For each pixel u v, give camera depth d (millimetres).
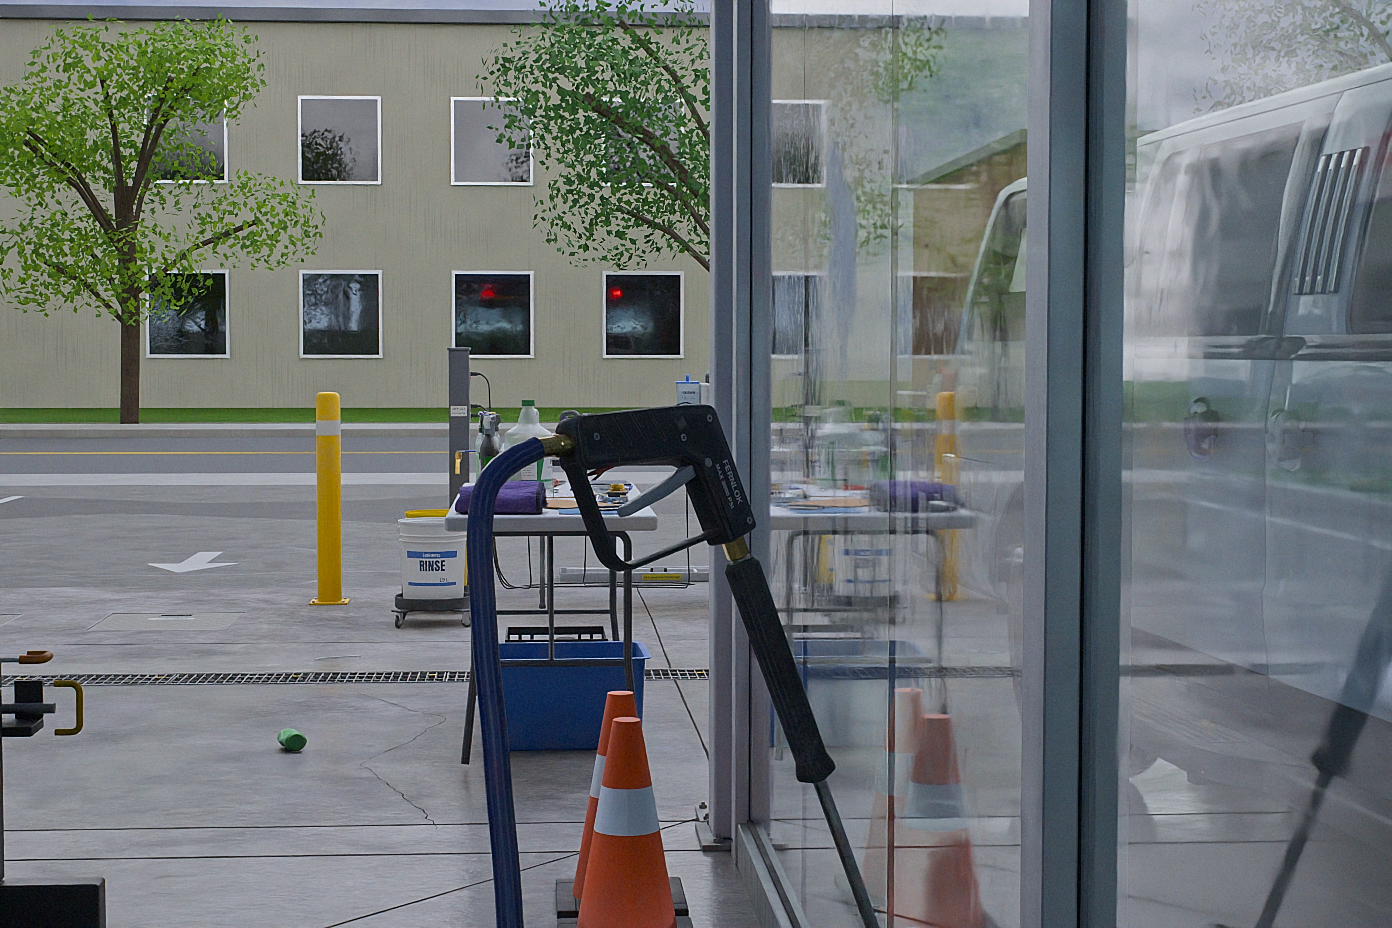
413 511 10054
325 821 5529
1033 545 1996
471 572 1716
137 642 8895
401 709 7256
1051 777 1961
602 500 6561
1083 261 1939
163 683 7960
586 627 7243
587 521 1828
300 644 8843
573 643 6836
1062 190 1933
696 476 1912
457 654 8569
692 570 11500
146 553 12759
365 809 5673
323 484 10202
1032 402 1999
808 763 1953
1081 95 1929
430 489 18601
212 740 6670
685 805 5728
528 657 6821
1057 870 1966
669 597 10527
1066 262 1936
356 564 12122
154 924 4538
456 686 7766
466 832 5405
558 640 6914
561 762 6322
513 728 6490
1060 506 1948
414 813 5625
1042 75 1956
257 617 9725
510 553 12784
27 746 6566
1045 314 1947
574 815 5603
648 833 4319
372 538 13786
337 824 5494
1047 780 1961
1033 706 1998
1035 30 1983
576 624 9491
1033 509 1996
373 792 5891
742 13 4956
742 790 5055
